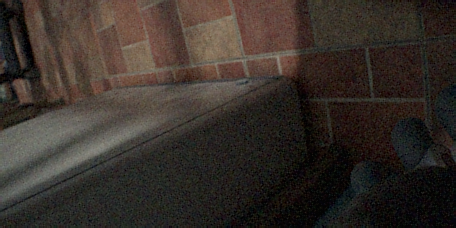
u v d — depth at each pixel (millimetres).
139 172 440
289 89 682
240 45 834
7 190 407
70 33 1711
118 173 422
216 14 855
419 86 540
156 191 459
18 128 973
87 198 387
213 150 534
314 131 752
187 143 499
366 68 607
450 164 148
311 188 604
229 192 562
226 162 555
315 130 749
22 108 2532
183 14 953
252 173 603
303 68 717
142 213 442
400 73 559
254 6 756
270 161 640
